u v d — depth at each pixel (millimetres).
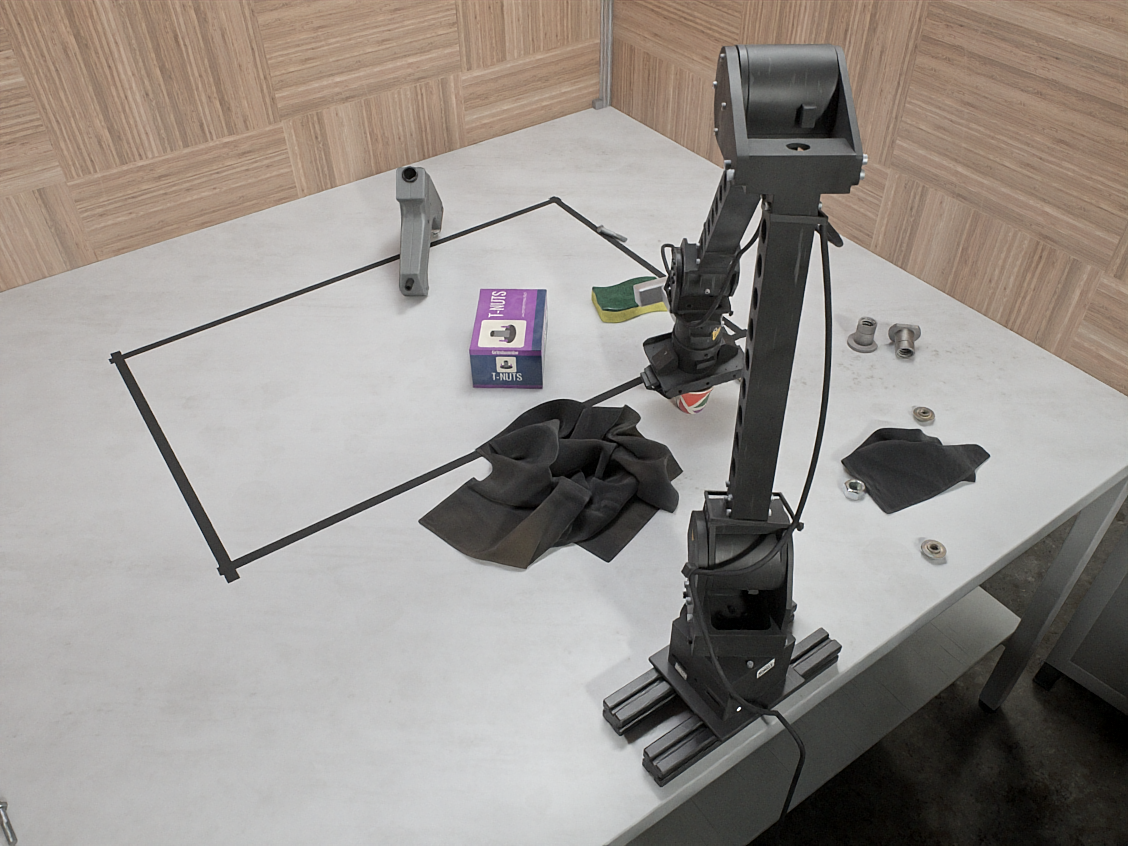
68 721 922
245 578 1053
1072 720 1683
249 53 1514
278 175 1663
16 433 1242
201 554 1080
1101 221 1197
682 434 1220
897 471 1144
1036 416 1235
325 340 1385
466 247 1575
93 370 1341
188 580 1052
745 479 763
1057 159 1213
